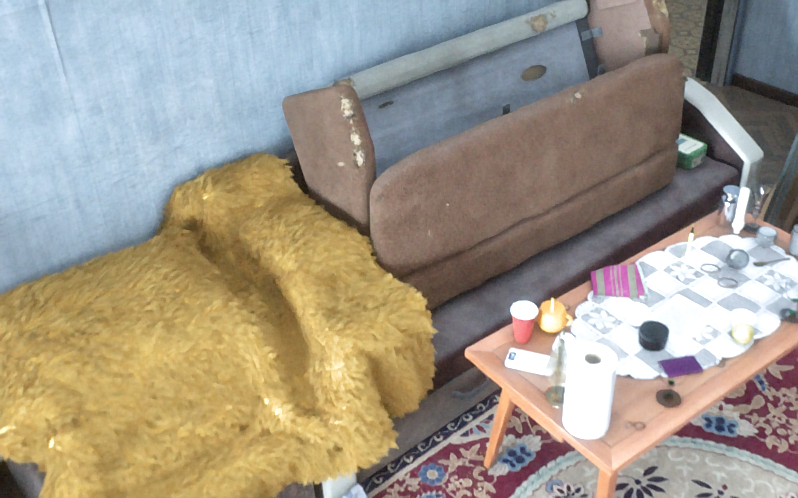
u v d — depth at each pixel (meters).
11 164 2.647
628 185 3.407
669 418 2.505
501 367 2.694
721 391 2.579
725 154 3.824
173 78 2.871
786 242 3.128
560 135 3.090
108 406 2.407
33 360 2.410
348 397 2.608
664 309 2.869
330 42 3.216
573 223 3.304
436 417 3.083
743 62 5.105
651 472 2.994
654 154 3.475
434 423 3.091
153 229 3.068
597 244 3.383
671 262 3.061
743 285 2.947
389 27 3.365
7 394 2.359
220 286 2.699
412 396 2.800
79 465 2.336
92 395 2.401
